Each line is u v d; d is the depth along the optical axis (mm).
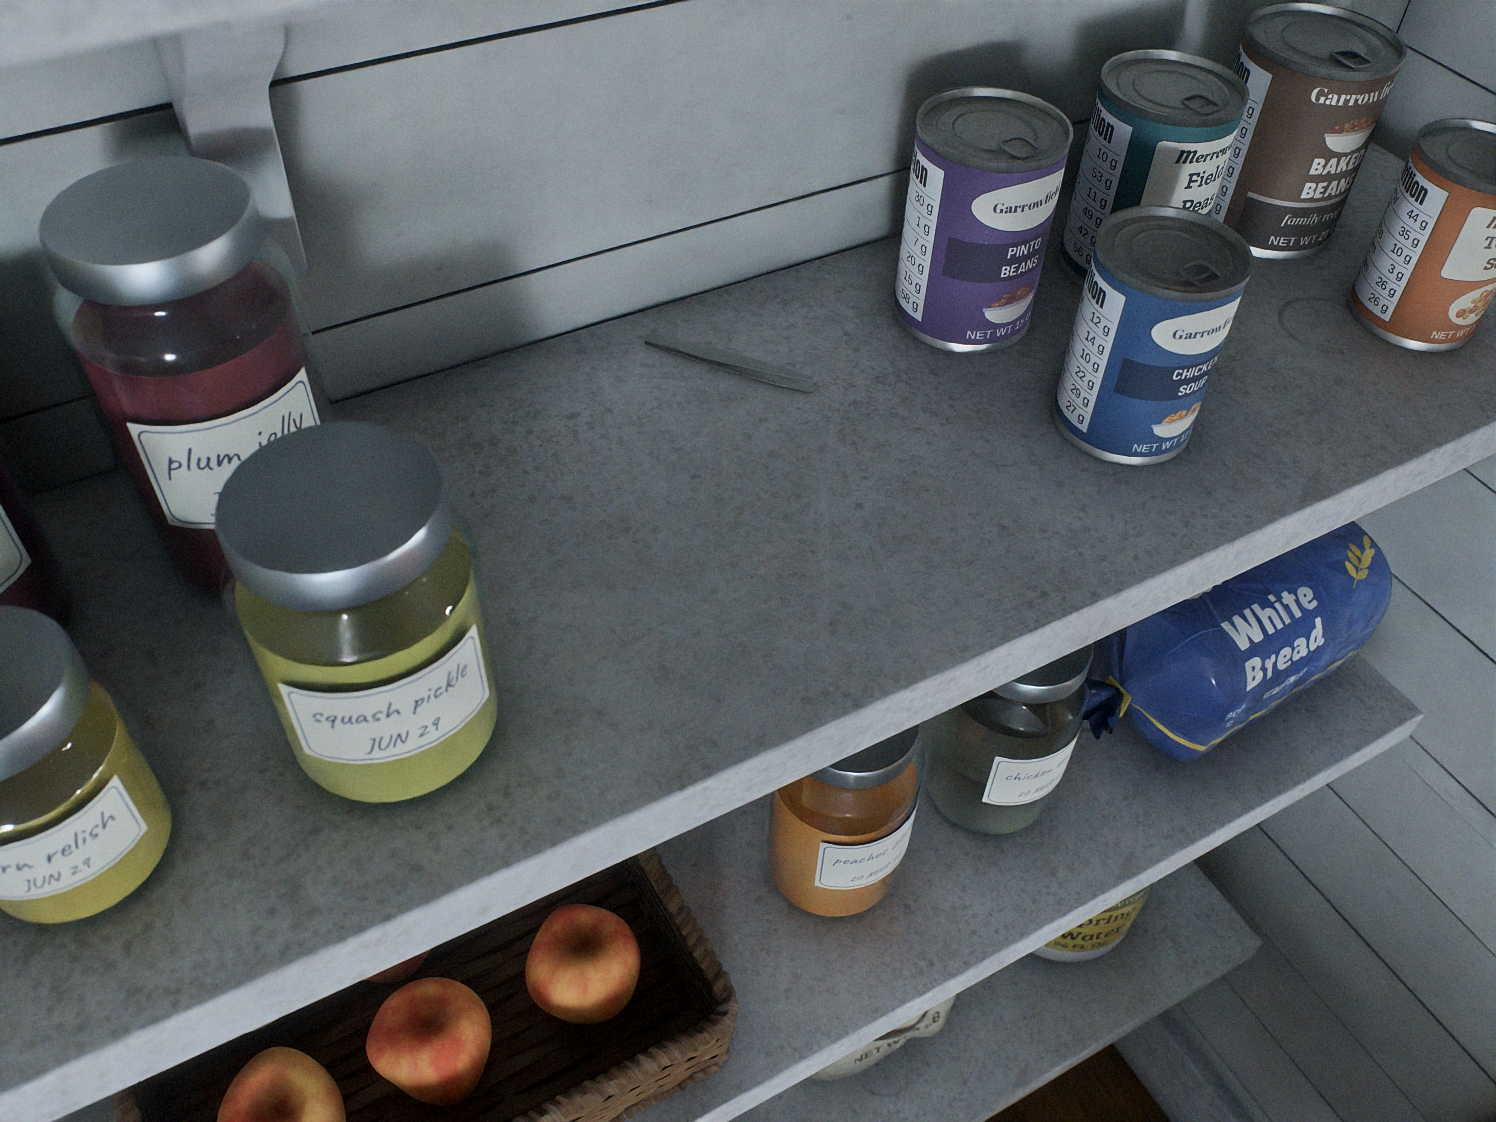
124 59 476
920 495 596
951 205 613
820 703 512
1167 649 867
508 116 572
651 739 497
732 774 491
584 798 478
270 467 413
